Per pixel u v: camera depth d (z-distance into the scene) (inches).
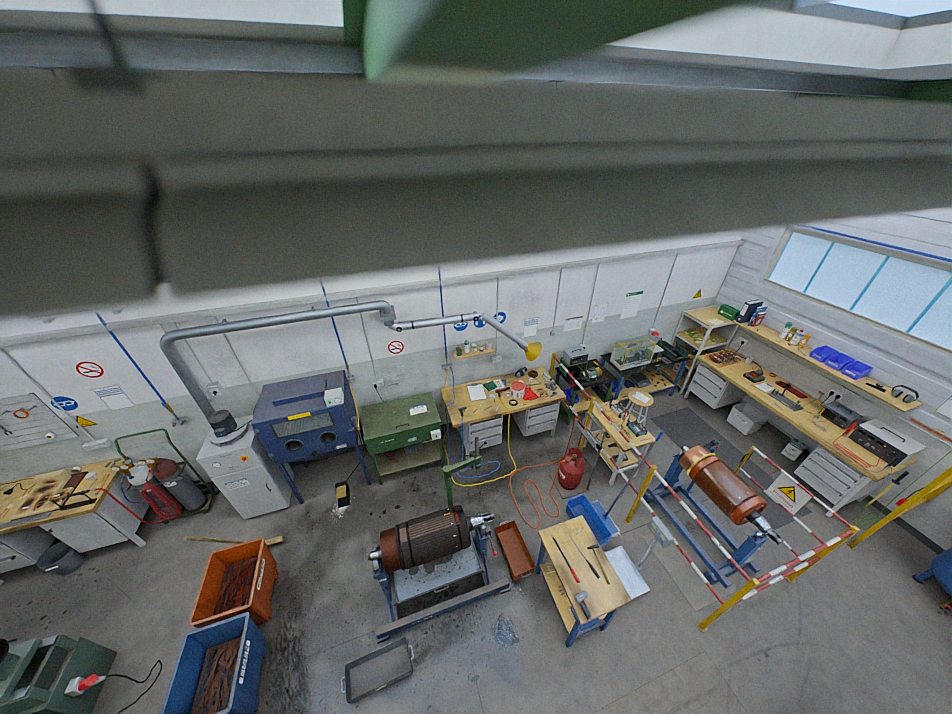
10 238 9.75
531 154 14.93
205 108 11.15
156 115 10.86
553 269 157.84
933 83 115.13
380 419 155.55
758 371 181.49
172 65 60.47
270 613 121.37
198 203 11.34
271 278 11.59
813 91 107.18
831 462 146.34
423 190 13.38
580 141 15.80
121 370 122.76
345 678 104.50
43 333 107.15
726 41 76.09
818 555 119.20
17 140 10.15
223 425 128.93
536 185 14.67
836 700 103.10
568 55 11.12
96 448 133.76
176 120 11.07
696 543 137.19
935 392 131.01
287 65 65.43
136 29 54.62
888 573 132.60
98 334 114.05
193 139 11.47
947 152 24.36
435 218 13.19
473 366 178.15
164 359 125.62
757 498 117.09
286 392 135.17
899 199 21.35
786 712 101.16
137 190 11.34
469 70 14.31
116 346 117.89
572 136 15.56
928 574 126.65
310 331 138.34
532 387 177.81
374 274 12.52
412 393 174.72
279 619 121.22
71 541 127.88
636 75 87.33
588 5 6.36
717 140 18.14
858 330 150.01
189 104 10.97
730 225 17.33
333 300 134.37
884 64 93.23
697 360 211.46
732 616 121.60
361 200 12.56
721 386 191.12
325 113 12.24
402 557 103.50
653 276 184.73
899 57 90.38
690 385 212.71
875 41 88.40
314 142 12.60
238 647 104.56
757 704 102.72
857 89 112.29
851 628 118.12
